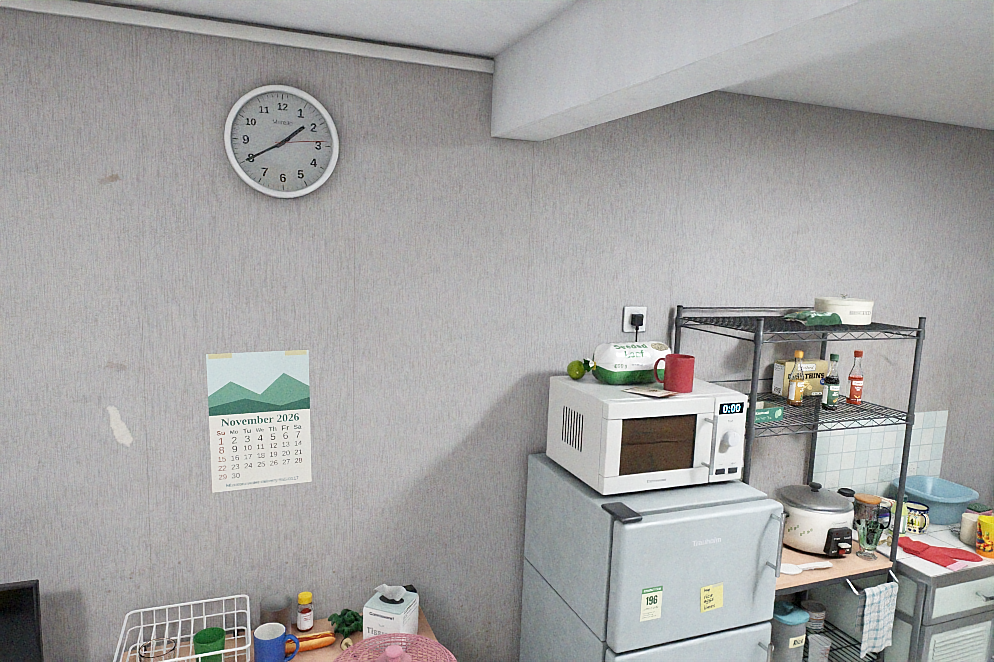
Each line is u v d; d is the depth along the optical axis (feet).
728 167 7.485
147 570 5.852
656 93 4.379
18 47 5.007
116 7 5.146
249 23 5.546
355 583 6.568
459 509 6.866
